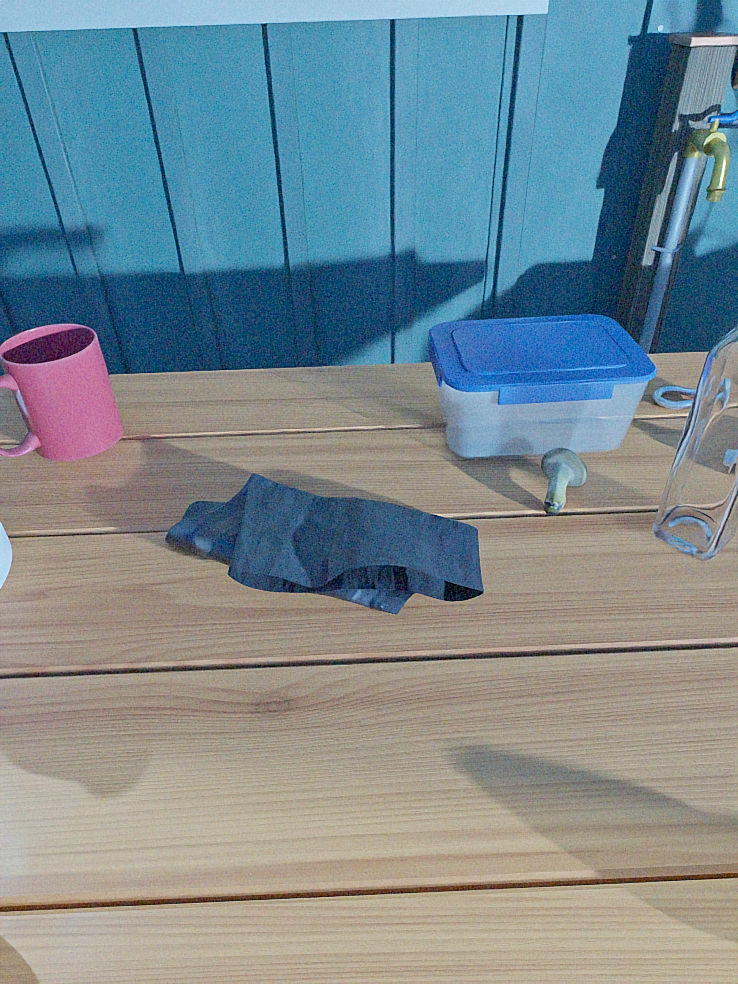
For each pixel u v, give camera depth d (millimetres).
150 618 449
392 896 311
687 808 339
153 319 1658
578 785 350
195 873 320
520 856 323
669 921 299
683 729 374
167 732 381
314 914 305
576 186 1497
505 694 395
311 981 285
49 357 614
